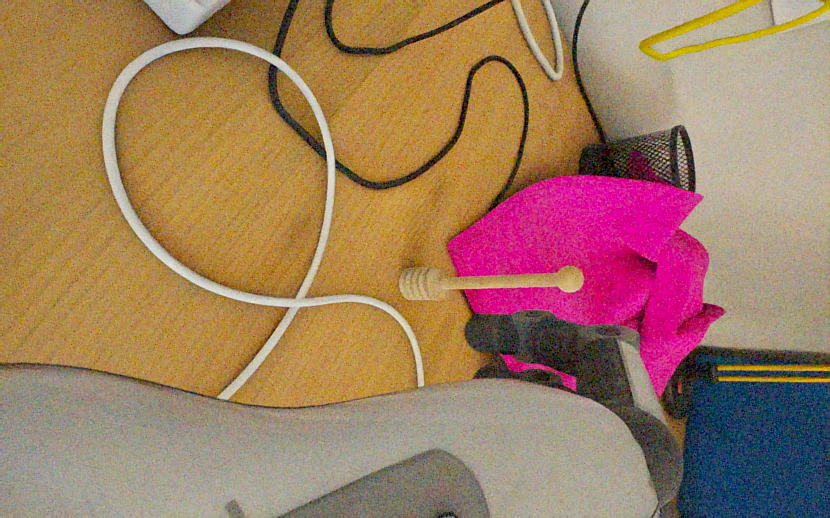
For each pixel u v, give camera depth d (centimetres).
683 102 48.5
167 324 17.1
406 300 27.0
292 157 21.7
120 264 16.0
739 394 74.2
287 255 21.2
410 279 26.1
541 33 42.9
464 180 32.1
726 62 43.4
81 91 15.4
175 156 17.7
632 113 52.2
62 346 14.6
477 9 25.7
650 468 5.8
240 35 20.0
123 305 16.0
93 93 15.7
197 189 18.3
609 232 46.3
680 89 47.5
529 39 40.0
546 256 36.3
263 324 20.1
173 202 17.6
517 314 12.5
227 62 19.5
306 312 21.8
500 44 37.0
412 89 28.5
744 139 48.9
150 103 17.1
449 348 29.7
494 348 12.4
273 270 20.6
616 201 42.9
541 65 42.2
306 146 22.4
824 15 36.1
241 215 19.6
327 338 22.6
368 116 25.6
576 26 41.9
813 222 53.3
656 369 50.7
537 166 40.5
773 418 69.1
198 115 18.5
